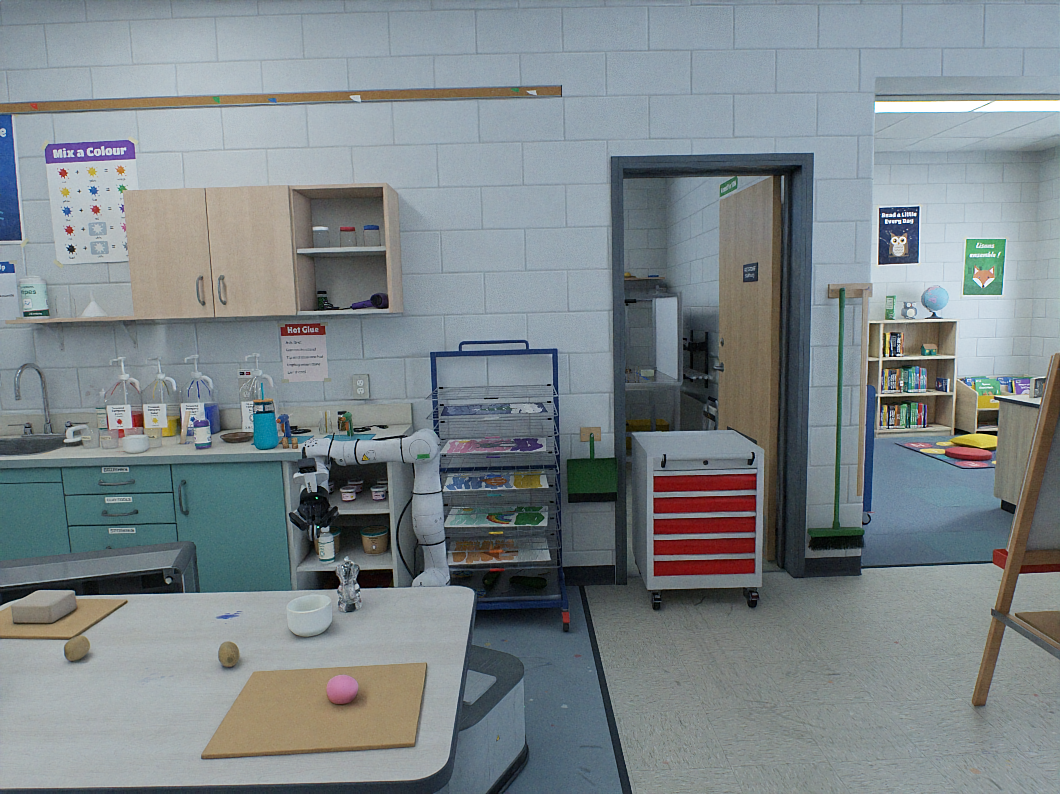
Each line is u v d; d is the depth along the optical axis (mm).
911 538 4033
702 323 5741
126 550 2211
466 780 1848
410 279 3295
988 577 3429
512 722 2033
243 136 3199
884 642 2812
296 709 1208
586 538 3470
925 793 1933
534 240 3282
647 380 5529
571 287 3313
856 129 3243
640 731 2272
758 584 3167
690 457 3022
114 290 3276
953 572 3509
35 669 1378
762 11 3169
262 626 1557
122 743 1131
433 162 3229
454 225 3267
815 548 3497
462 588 1747
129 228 2951
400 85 3183
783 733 2236
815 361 3378
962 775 2000
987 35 3198
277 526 2799
